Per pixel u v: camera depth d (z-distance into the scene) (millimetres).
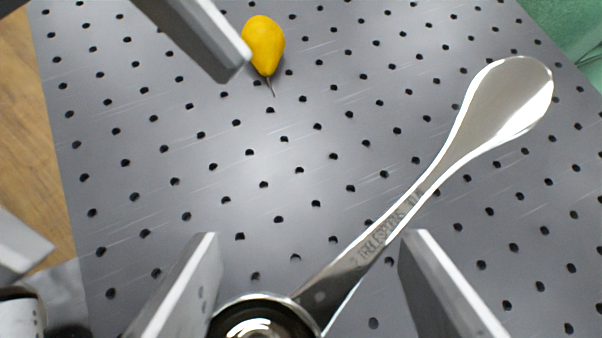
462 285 86
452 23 541
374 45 530
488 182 435
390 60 505
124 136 433
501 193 430
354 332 359
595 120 482
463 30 537
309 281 110
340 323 361
